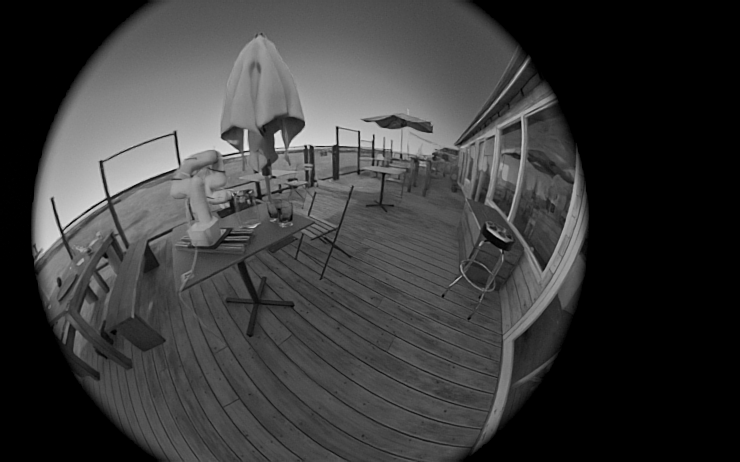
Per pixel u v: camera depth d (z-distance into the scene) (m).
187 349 0.710
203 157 0.590
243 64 0.841
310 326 1.001
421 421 0.244
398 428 0.262
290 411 0.462
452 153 7.992
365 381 0.604
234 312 1.087
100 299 0.667
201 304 1.114
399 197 3.457
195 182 0.502
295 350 0.836
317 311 1.116
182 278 0.451
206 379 0.562
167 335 0.753
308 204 3.156
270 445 0.239
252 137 1.211
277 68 1.000
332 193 1.365
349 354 0.787
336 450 0.214
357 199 3.335
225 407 0.416
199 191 0.523
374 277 1.382
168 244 2.000
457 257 1.429
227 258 0.565
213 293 1.243
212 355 0.727
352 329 0.952
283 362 0.756
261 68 0.873
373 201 3.205
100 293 0.740
